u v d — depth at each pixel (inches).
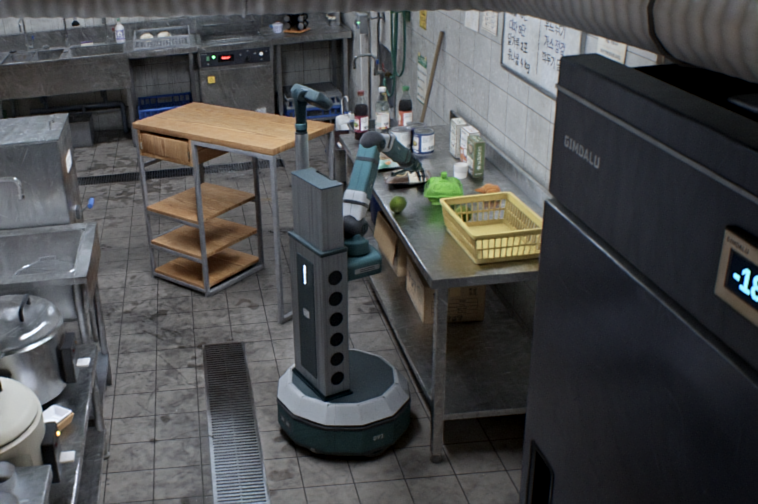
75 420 122.77
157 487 141.77
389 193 158.37
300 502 135.36
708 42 35.68
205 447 150.27
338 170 256.26
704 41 36.04
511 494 132.65
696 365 42.39
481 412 137.34
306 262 136.32
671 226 43.93
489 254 131.24
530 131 151.37
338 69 331.40
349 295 196.28
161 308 198.92
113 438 155.10
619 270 49.35
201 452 149.10
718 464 41.29
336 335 137.90
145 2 62.56
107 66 302.52
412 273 169.49
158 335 187.61
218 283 207.96
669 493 46.08
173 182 276.93
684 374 43.54
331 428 140.16
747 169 37.47
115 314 198.31
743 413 38.96
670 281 44.50
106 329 192.22
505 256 128.40
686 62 40.22
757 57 33.09
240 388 165.93
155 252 228.06
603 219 51.25
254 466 144.34
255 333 184.55
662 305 45.07
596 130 51.10
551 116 142.00
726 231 38.82
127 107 332.97
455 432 147.69
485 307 167.10
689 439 43.63
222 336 184.68
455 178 151.91
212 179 276.12
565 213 56.55
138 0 62.42
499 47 162.52
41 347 122.64
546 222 59.11
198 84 332.86
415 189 158.99
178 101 330.85
